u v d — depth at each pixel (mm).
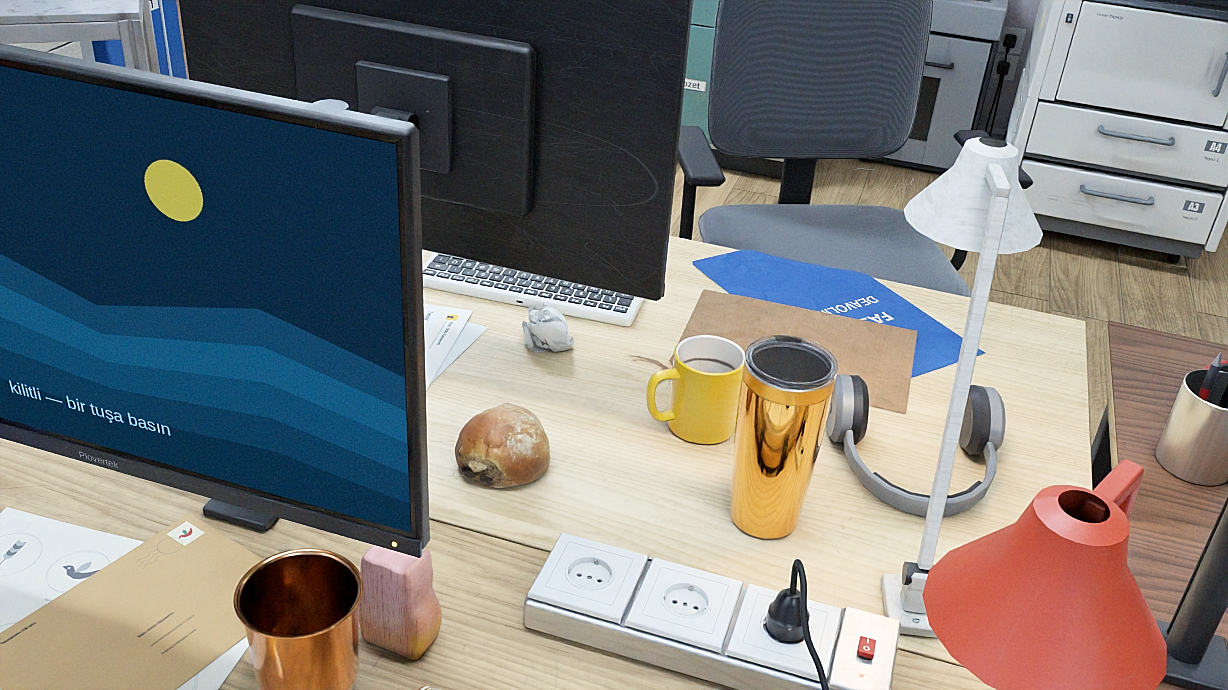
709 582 1025
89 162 746
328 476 823
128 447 875
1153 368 1456
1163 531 1190
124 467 886
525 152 1139
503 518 1171
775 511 1144
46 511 1107
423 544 834
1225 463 1242
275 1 1161
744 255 1678
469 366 1396
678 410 1286
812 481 1254
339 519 841
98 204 761
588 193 1159
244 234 735
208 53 1217
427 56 1116
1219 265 3371
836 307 1571
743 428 1113
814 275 1641
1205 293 3219
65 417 880
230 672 960
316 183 698
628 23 1058
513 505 1189
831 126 2386
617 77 1088
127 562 1054
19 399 887
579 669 987
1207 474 1249
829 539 1177
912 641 1066
